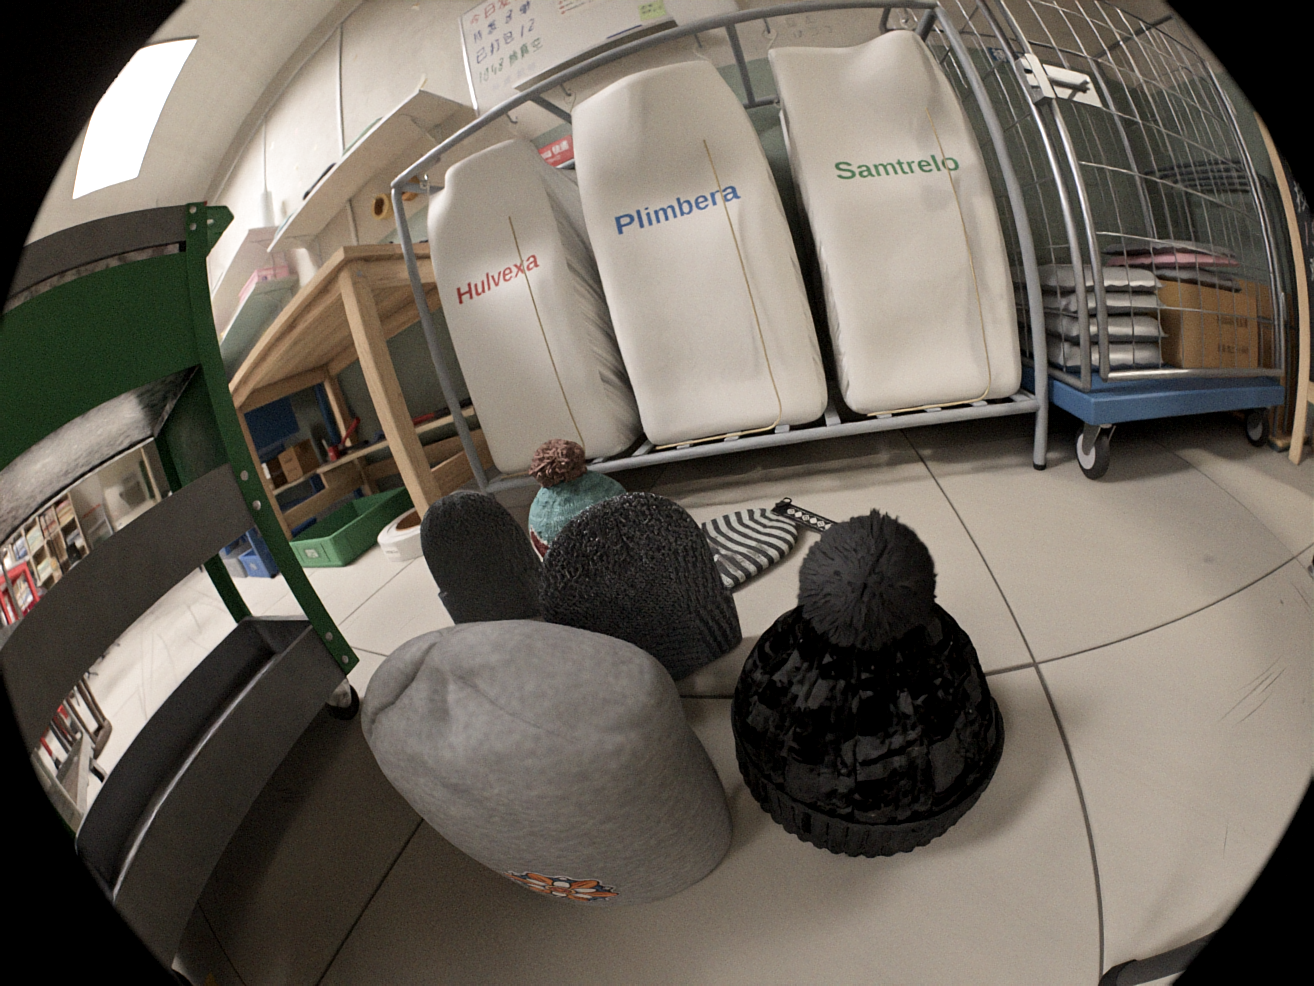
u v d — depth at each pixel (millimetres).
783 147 833
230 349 1525
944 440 838
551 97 870
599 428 841
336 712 442
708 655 459
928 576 200
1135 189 497
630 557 392
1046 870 138
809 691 221
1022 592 395
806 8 361
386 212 1092
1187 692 165
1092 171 550
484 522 575
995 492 596
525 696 176
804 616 228
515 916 218
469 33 748
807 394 710
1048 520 483
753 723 262
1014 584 411
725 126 529
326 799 326
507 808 159
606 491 660
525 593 618
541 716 172
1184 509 344
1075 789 180
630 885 199
